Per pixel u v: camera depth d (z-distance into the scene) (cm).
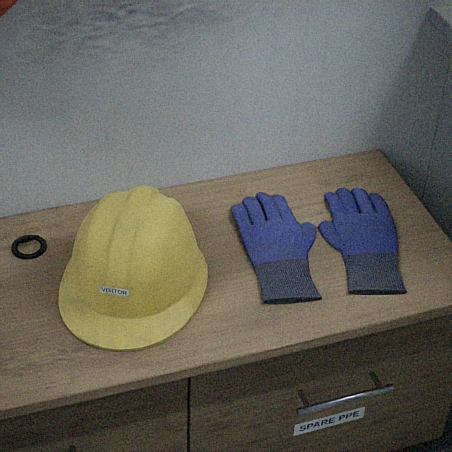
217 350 140.9
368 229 161.4
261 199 165.9
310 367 151.3
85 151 160.4
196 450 155.3
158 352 140.2
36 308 146.2
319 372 152.9
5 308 146.0
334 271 154.9
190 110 162.3
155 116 160.7
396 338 154.1
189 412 149.1
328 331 144.6
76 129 157.1
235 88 162.5
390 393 163.4
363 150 181.1
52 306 146.7
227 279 152.7
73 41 146.8
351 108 173.7
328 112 172.5
